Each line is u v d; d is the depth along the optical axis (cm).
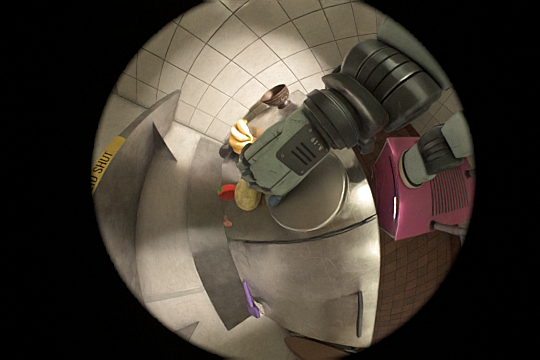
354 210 15.4
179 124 28.9
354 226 14.3
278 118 34.3
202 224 29.1
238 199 23.9
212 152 48.1
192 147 38.1
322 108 5.4
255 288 20.0
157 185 15.5
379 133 72.2
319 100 5.4
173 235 15.1
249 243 25.9
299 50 15.5
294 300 11.2
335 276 10.8
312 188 14.4
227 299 11.7
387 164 33.7
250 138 35.9
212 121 42.2
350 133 5.7
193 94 20.7
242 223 31.2
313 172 14.9
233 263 29.7
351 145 6.9
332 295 7.9
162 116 10.8
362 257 9.7
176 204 22.6
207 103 30.3
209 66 12.7
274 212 16.8
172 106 14.0
